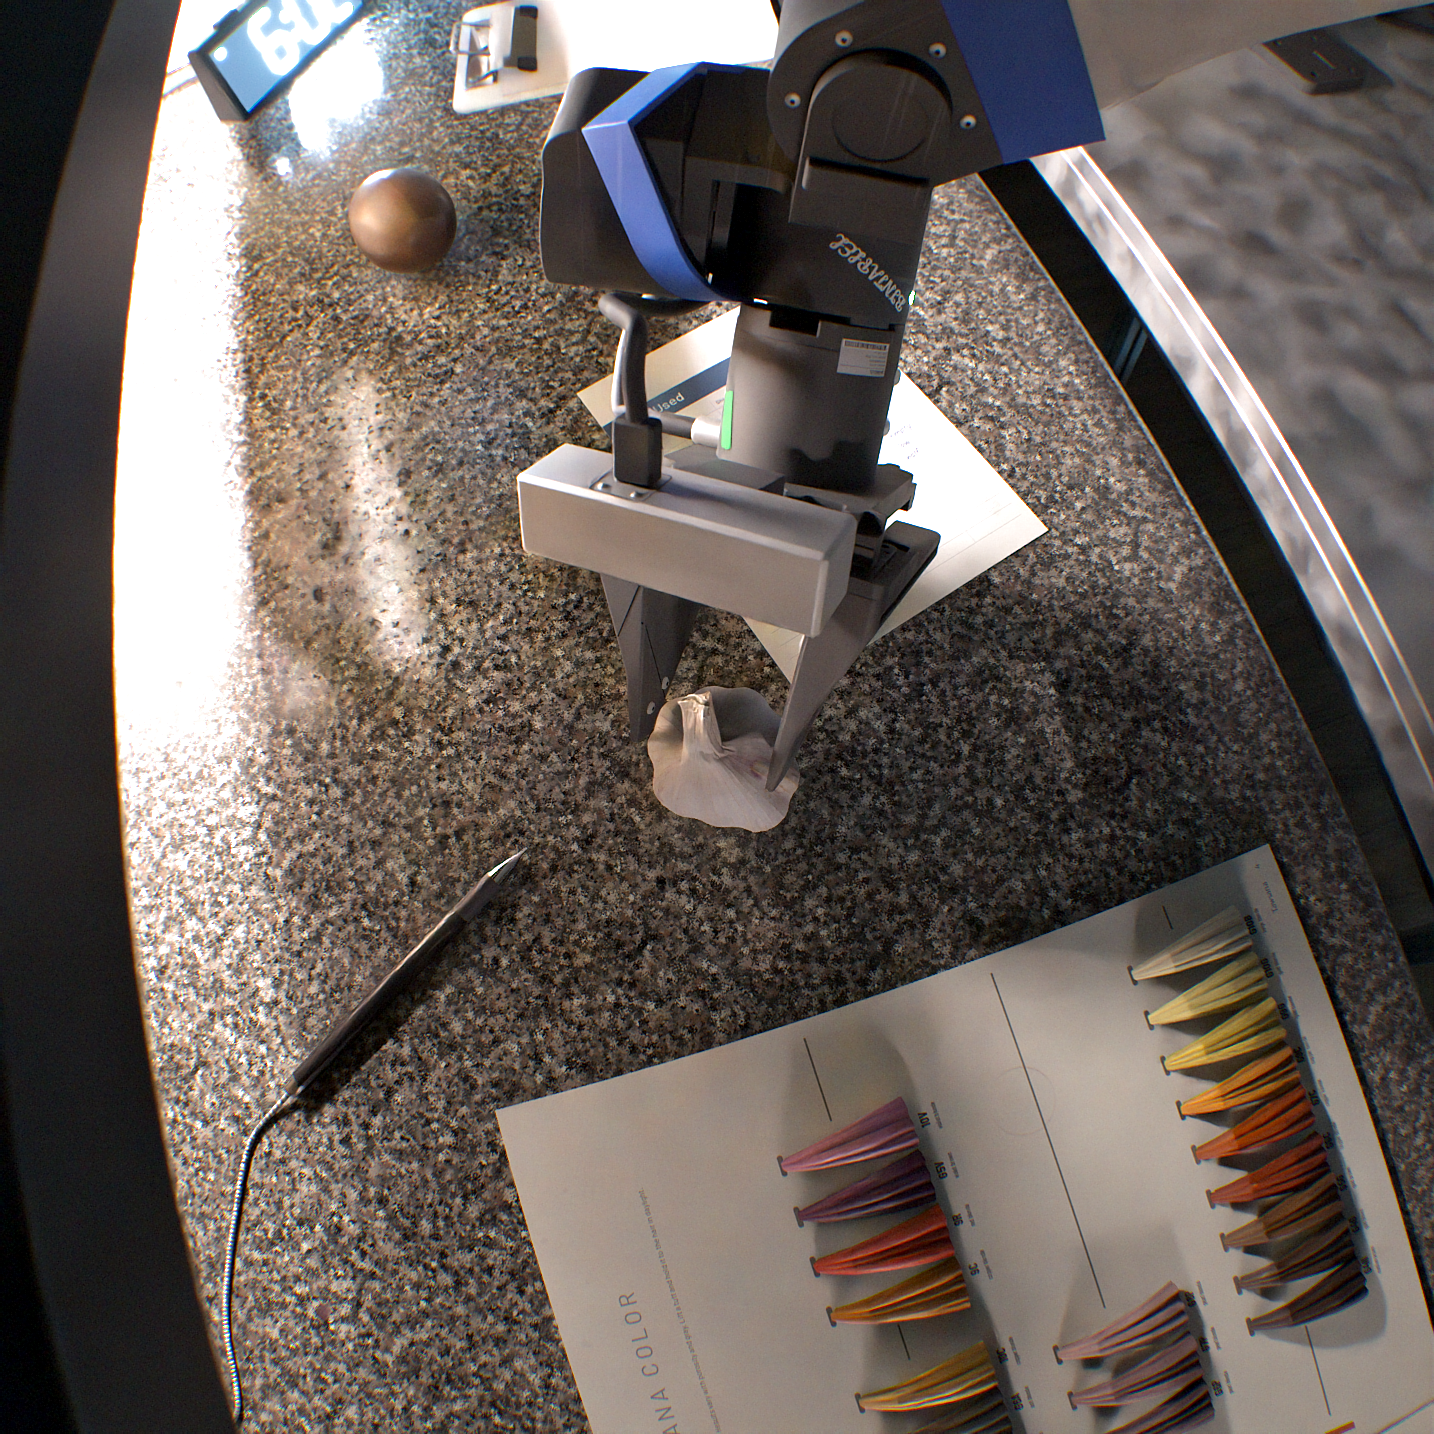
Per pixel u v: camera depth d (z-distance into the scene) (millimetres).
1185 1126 313
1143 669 376
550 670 396
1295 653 1317
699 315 454
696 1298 308
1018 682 378
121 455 463
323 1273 320
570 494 235
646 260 261
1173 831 353
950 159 209
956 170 212
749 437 293
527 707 391
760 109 237
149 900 376
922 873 356
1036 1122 319
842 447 290
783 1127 326
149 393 477
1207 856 348
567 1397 300
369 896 369
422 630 407
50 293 93
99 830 84
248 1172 334
